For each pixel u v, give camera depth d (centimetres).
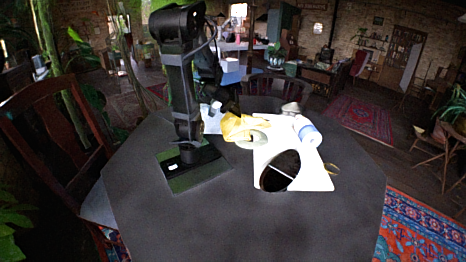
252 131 66.1
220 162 51.1
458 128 96.9
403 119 268.2
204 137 63.8
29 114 112.8
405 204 109.0
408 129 232.3
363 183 45.2
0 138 67.3
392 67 488.1
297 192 43.2
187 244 30.6
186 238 31.7
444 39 323.9
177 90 36.8
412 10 360.2
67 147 56.4
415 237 82.7
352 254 27.9
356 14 505.0
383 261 74.6
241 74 359.3
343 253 28.4
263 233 33.5
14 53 140.3
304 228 34.3
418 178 134.4
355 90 408.8
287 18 588.8
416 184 127.6
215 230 33.8
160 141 60.3
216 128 69.7
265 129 70.2
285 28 605.9
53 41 75.3
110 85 360.4
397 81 468.9
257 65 586.5
